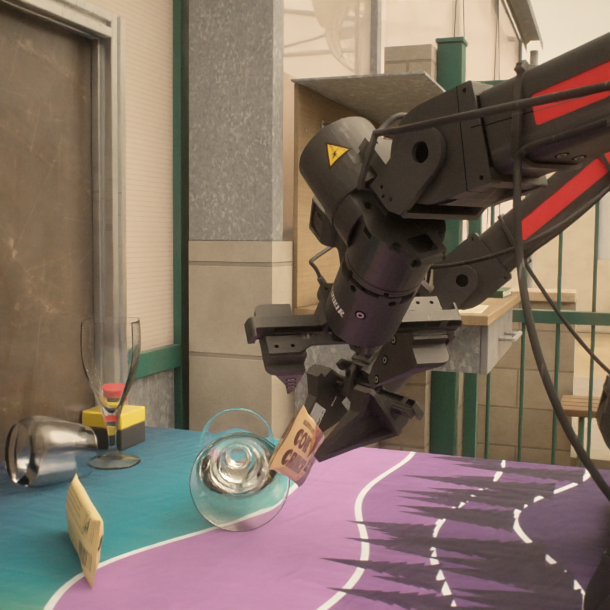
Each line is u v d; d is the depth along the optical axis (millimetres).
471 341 1809
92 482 1036
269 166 1705
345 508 947
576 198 792
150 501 965
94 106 1294
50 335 1217
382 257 517
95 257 1313
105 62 1282
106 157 1293
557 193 798
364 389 778
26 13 1133
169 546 825
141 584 733
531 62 7259
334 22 2369
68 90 1238
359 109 2164
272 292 1724
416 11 3190
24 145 1147
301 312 1831
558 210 798
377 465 1128
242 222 1735
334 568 774
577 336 759
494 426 4169
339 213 536
